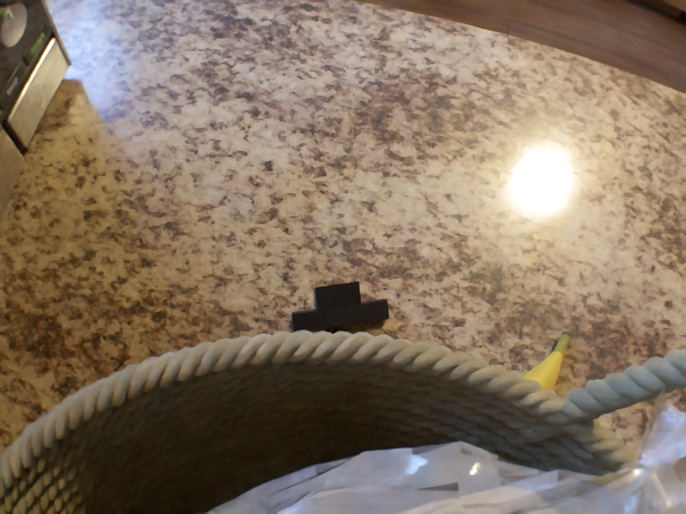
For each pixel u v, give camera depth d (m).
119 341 0.467
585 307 0.495
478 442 0.283
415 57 0.583
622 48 1.811
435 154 0.542
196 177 0.523
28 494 0.230
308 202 0.519
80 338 0.465
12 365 0.452
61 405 0.225
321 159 0.535
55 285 0.480
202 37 0.583
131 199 0.513
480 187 0.532
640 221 0.529
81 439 0.241
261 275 0.493
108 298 0.479
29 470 0.224
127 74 0.563
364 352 0.239
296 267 0.497
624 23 1.861
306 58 0.576
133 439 0.264
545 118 0.564
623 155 0.555
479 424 0.269
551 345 0.482
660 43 1.843
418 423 0.287
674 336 0.488
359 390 0.270
